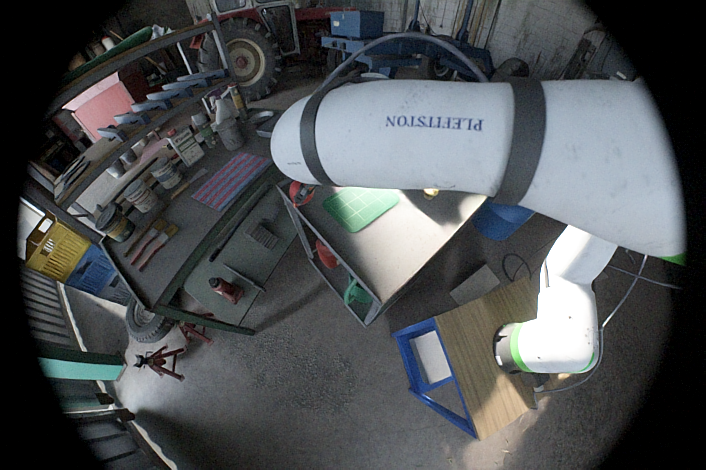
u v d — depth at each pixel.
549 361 0.282
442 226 0.608
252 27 2.050
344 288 1.095
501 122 0.091
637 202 0.055
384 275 0.524
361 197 0.666
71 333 0.866
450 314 0.513
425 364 0.838
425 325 0.589
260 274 1.114
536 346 0.319
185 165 0.822
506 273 1.322
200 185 0.730
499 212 1.275
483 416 0.366
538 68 2.911
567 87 0.067
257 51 2.531
